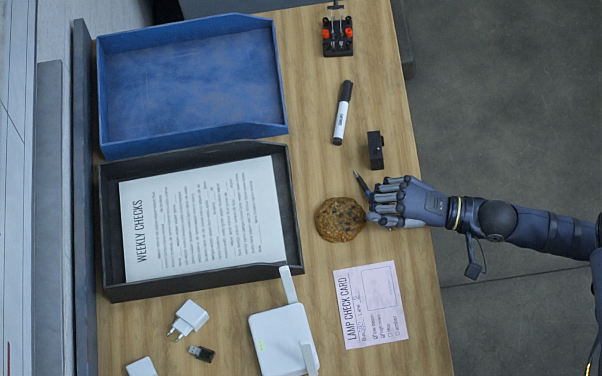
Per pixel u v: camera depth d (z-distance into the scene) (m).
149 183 2.336
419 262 2.219
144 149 2.365
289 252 2.252
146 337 2.204
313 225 2.278
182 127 2.409
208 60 2.480
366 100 2.399
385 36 2.468
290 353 2.127
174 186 2.327
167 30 2.475
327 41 2.462
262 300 2.216
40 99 2.068
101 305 2.244
